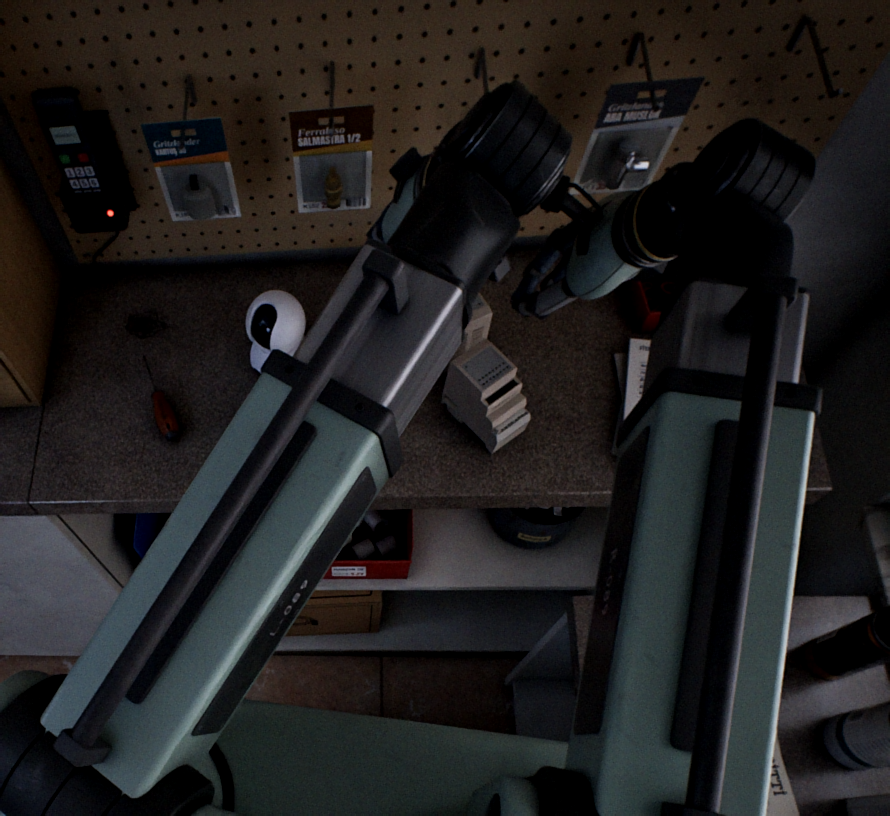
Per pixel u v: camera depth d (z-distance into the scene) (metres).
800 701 1.021
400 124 0.810
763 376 0.387
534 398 0.892
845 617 1.051
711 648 0.367
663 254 0.555
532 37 0.718
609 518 0.479
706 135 0.808
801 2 0.679
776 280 0.395
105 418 0.958
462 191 0.419
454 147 0.438
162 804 0.413
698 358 0.431
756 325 0.398
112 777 0.417
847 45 0.713
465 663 1.695
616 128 0.720
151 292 1.019
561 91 0.768
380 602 1.437
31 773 0.421
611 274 0.591
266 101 0.791
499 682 1.671
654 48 0.723
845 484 1.139
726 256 0.446
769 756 0.376
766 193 0.462
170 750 0.412
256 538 0.413
